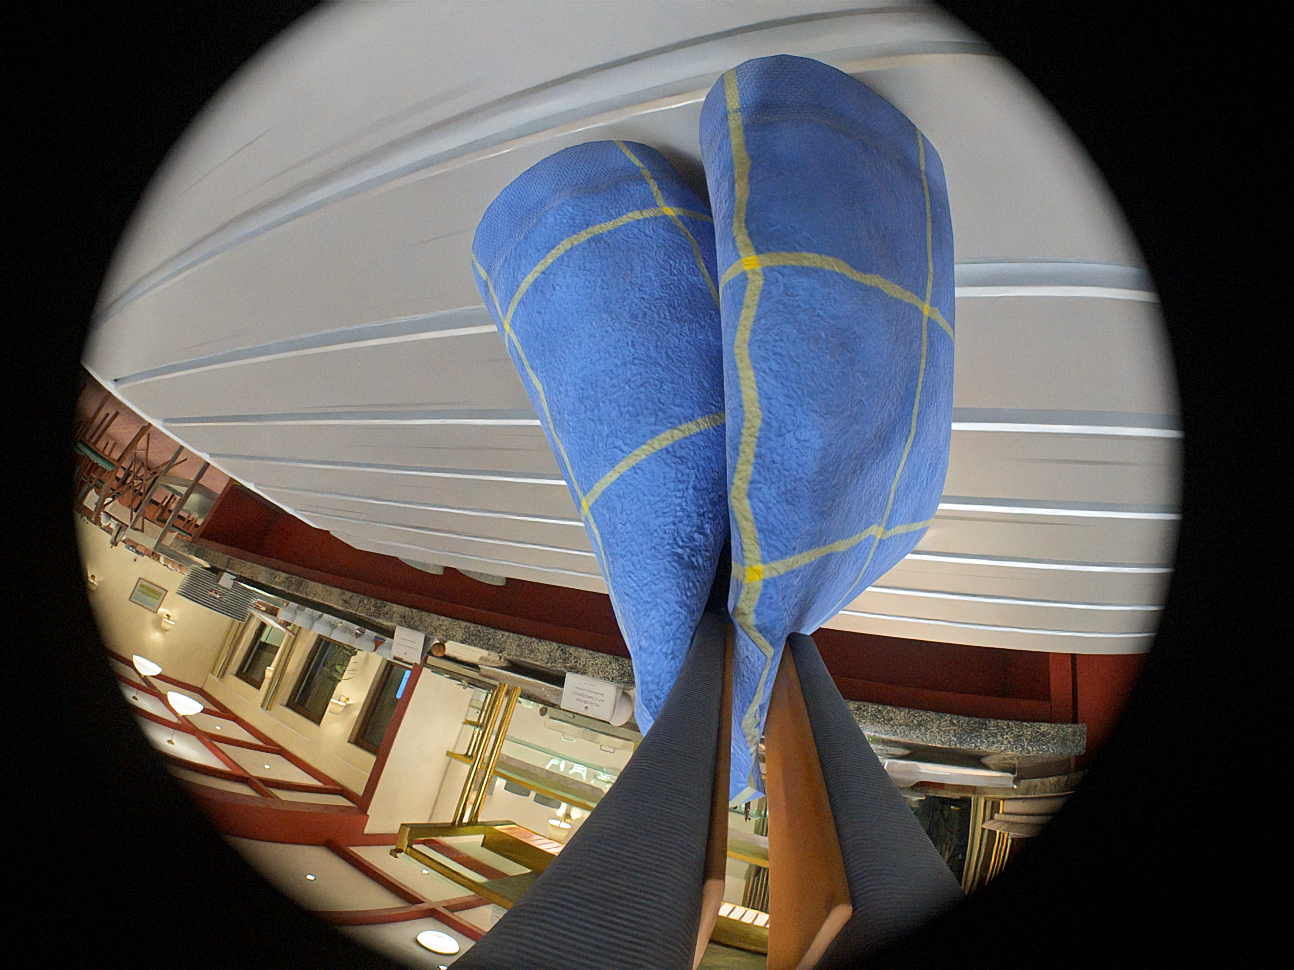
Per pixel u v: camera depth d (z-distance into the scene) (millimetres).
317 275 157
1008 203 85
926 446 79
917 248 68
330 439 284
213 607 1355
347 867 3788
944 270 76
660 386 67
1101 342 102
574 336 72
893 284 64
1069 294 96
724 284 61
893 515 78
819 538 59
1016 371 119
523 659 779
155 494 6569
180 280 177
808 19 70
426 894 3860
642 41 79
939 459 86
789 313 55
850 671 827
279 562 1234
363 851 4332
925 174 70
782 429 54
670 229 77
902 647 817
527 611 1130
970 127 76
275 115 105
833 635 872
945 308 77
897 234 65
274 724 7017
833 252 57
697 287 75
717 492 66
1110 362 106
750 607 53
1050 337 107
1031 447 140
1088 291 94
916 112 77
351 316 173
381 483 328
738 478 55
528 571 432
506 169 109
